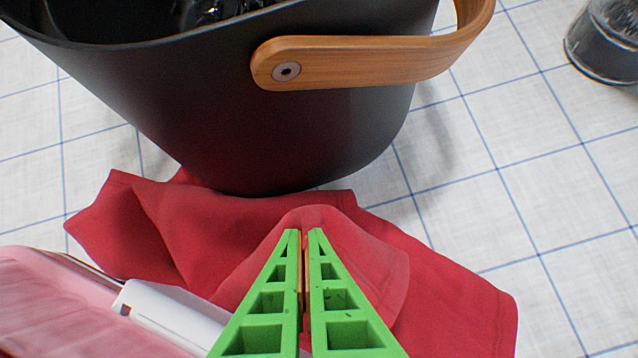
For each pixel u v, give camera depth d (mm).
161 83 102
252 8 274
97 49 90
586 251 202
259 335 83
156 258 203
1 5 103
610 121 224
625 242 202
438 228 214
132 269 196
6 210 243
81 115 261
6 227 239
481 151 226
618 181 213
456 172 223
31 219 239
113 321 128
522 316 195
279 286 94
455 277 193
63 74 274
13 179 250
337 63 104
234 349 79
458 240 210
